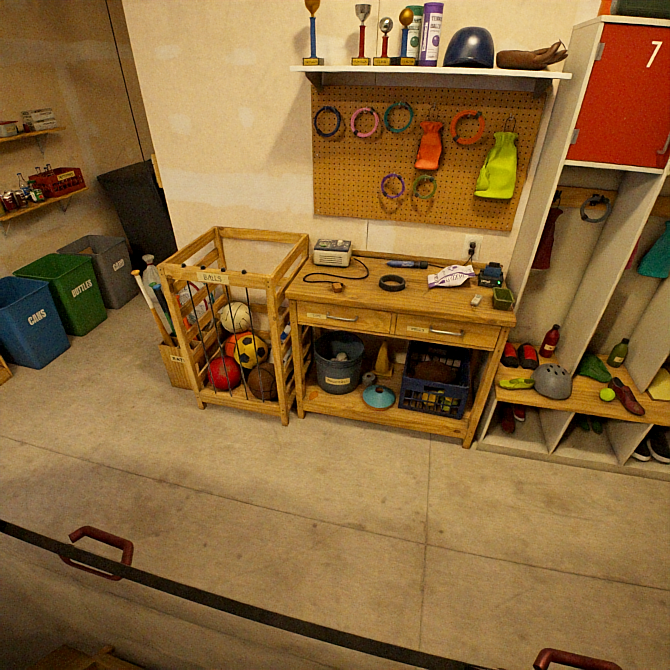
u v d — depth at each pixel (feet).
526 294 6.597
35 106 8.864
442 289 5.883
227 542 5.521
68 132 9.901
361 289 5.864
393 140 5.649
